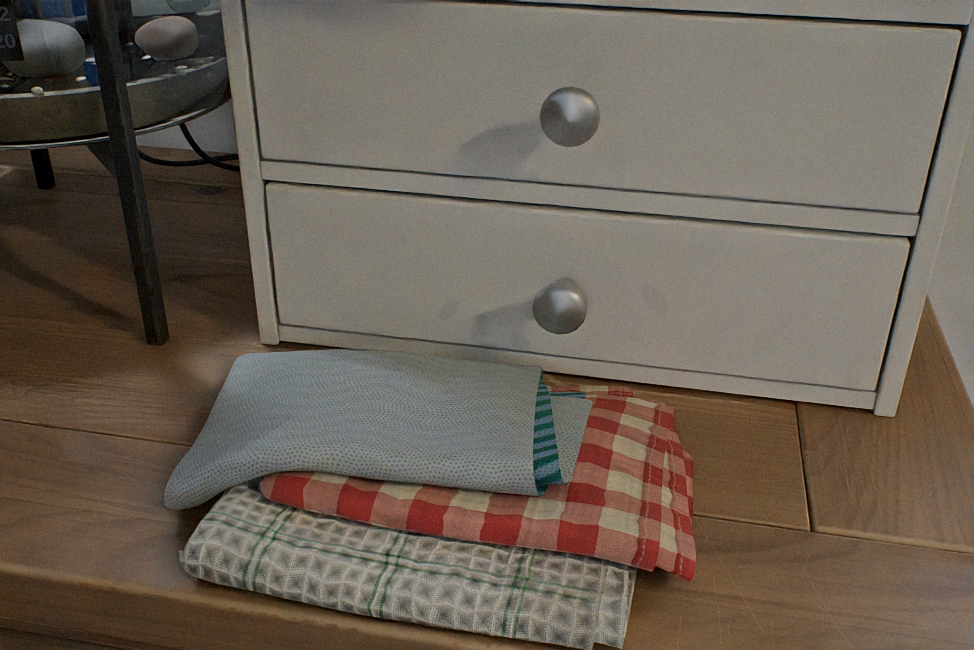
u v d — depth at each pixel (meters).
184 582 0.366
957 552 0.386
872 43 0.388
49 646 0.413
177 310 0.551
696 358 0.471
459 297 0.480
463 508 0.360
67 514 0.398
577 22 0.406
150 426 0.453
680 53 0.404
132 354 0.509
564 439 0.401
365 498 0.364
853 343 0.451
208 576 0.355
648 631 0.348
